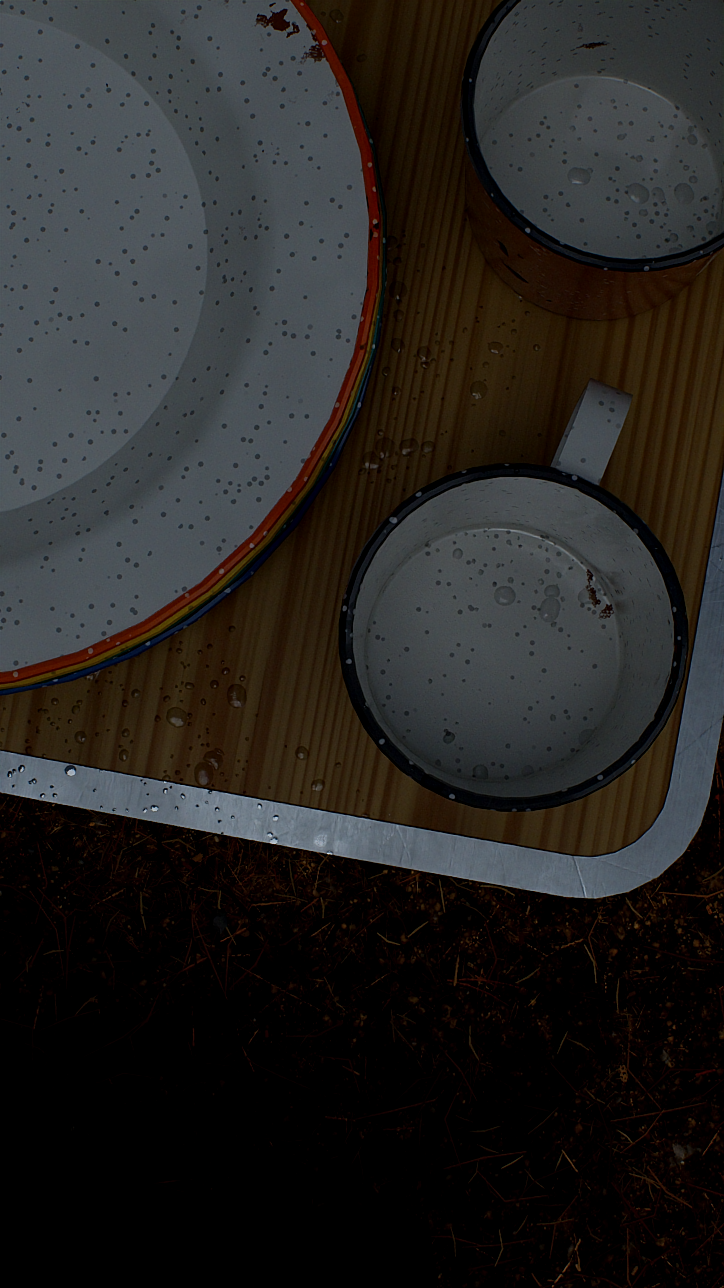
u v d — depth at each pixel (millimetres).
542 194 566
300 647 561
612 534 504
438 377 566
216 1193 1239
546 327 566
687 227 565
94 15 539
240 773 559
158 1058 1245
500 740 556
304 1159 1240
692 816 556
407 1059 1244
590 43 545
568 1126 1241
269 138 527
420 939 1249
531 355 566
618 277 502
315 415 519
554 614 558
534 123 567
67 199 541
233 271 533
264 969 1248
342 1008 1246
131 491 525
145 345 539
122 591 517
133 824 1255
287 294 524
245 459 520
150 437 533
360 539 563
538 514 533
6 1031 1247
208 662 561
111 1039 1246
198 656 561
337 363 520
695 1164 1239
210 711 560
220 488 520
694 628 561
